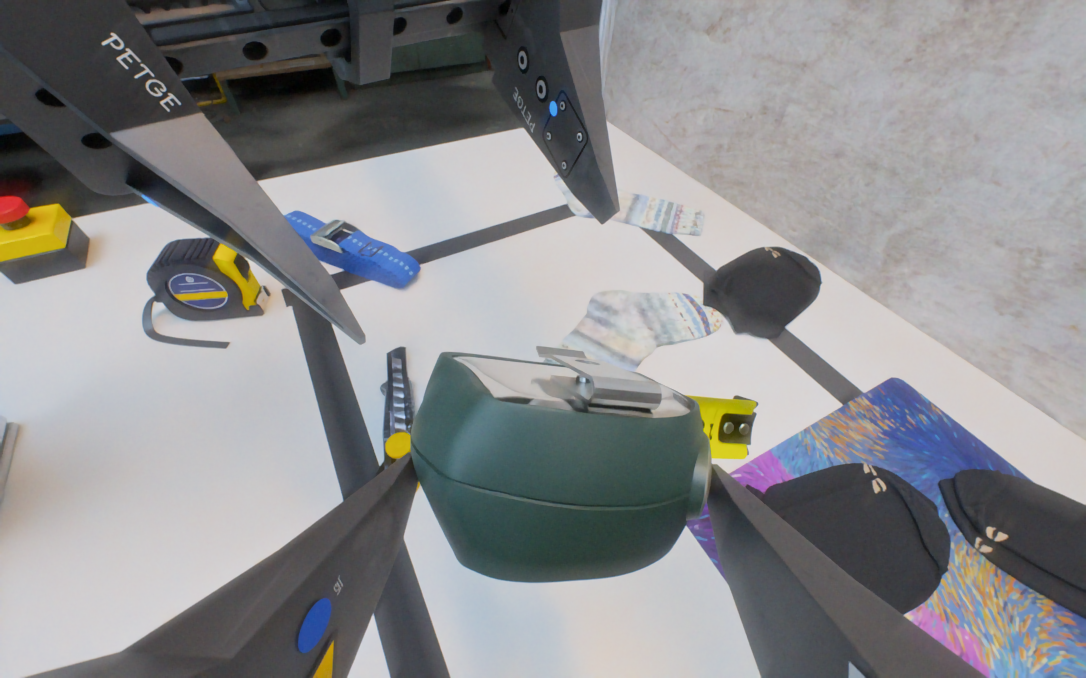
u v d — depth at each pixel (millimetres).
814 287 566
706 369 474
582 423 84
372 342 477
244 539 340
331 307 100
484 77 2987
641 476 86
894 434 428
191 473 372
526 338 492
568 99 138
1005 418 450
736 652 306
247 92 2634
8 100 84
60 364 439
